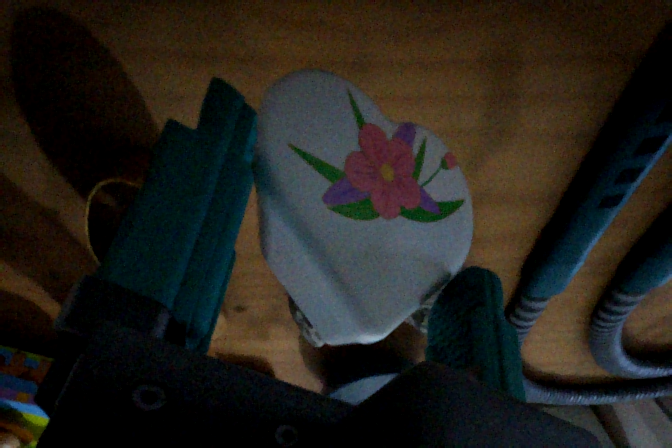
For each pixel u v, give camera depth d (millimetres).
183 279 56
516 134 181
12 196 185
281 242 108
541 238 232
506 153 187
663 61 169
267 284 240
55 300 236
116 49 146
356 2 141
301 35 146
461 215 121
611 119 183
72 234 201
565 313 296
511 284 262
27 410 242
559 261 226
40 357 258
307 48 148
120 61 148
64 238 202
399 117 169
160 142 62
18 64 149
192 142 65
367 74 156
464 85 163
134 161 162
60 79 152
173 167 62
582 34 157
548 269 230
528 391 366
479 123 175
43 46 145
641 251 242
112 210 191
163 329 51
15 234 200
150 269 53
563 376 383
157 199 58
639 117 170
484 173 194
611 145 181
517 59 159
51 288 228
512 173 196
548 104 174
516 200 209
